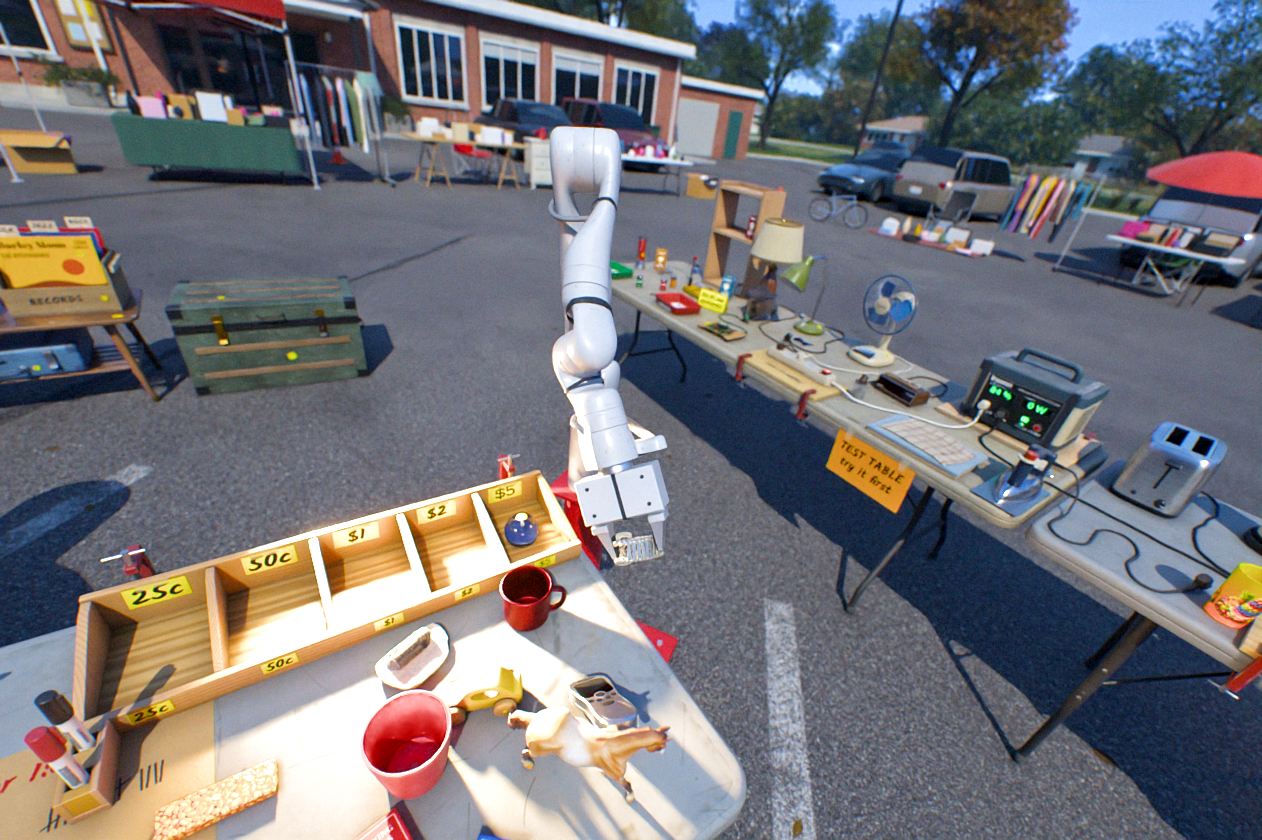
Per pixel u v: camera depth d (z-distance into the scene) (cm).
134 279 390.2
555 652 87.1
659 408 316.4
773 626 187.4
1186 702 180.8
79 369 239.9
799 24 3291.4
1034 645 194.3
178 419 249.7
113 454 223.2
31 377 232.3
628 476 72.9
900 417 174.1
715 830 68.5
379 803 66.1
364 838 61.4
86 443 227.1
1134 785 153.7
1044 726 146.6
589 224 75.7
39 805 61.8
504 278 501.6
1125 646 126.4
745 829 132.2
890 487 163.3
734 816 70.5
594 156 76.5
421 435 262.4
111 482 209.0
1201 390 465.6
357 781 67.8
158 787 64.7
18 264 220.8
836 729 157.4
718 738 78.2
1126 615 213.4
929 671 179.0
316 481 224.0
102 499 200.7
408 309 404.5
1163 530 139.5
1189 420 401.8
